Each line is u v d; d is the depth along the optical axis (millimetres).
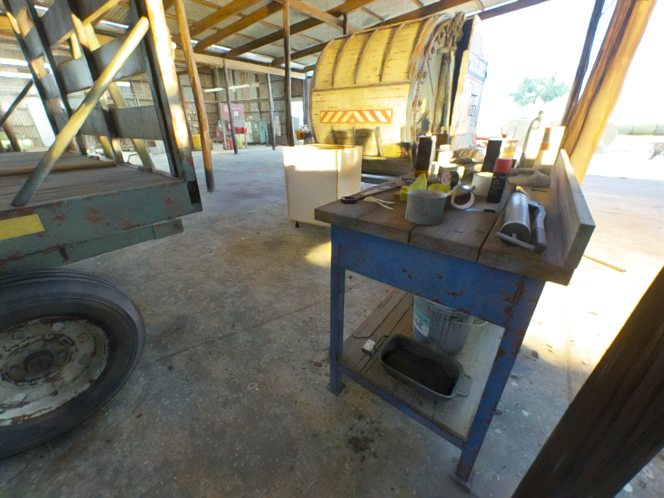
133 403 1155
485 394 747
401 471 930
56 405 990
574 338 1496
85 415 1056
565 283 519
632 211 3583
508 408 1133
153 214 976
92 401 1063
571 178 842
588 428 560
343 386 1224
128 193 899
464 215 795
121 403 1157
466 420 891
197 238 2798
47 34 1540
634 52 1550
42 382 976
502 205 888
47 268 955
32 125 10404
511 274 608
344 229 867
